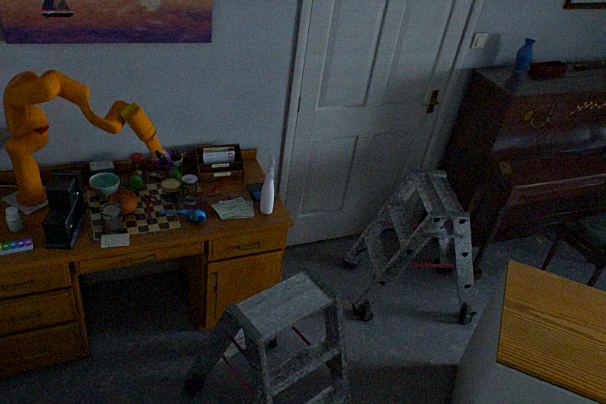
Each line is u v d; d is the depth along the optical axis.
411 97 3.131
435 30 2.907
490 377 1.998
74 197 2.240
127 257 2.279
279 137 2.924
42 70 2.257
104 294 2.973
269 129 2.866
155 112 2.559
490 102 3.040
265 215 2.528
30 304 2.234
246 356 1.991
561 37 3.293
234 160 2.757
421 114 3.233
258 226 2.454
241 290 2.686
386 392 2.694
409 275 3.419
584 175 3.194
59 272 2.192
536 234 3.871
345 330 2.981
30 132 2.254
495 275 3.531
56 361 2.491
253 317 1.996
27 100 1.989
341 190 3.371
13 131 2.154
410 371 2.817
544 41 3.258
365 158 3.274
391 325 3.056
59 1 2.106
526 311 2.172
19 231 2.231
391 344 2.945
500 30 3.074
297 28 2.580
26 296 2.212
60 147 2.487
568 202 3.793
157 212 2.443
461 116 3.277
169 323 2.866
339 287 3.247
